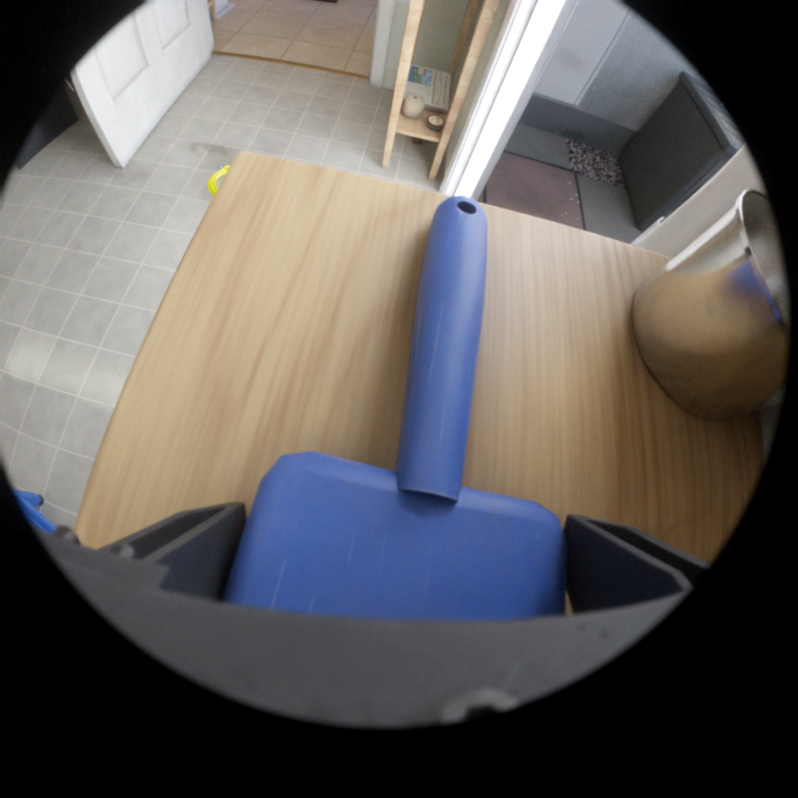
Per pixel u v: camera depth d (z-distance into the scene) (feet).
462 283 0.360
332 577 0.230
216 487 0.320
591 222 4.835
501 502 0.278
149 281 3.507
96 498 0.297
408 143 4.917
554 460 0.378
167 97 4.464
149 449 0.324
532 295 0.465
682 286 0.386
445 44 4.663
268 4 6.286
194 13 4.307
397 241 0.469
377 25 4.557
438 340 0.324
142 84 3.881
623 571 0.198
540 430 0.390
